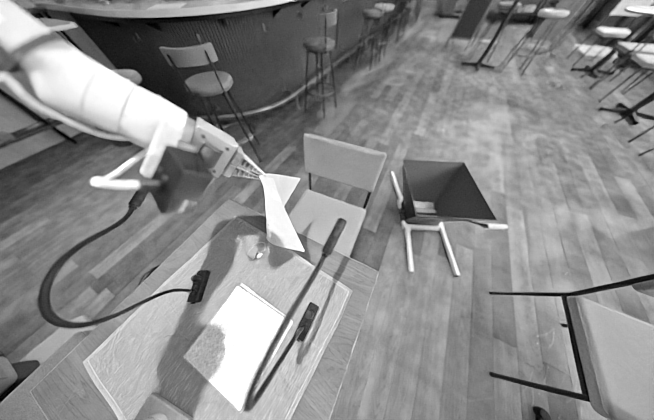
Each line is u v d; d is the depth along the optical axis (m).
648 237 1.339
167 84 2.096
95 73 0.176
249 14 1.538
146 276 1.246
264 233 0.590
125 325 0.448
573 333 0.699
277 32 1.987
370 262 1.272
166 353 0.415
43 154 2.069
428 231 1.403
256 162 1.915
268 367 0.397
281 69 2.254
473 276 1.203
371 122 2.323
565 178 1.695
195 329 0.441
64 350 0.652
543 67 3.273
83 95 0.172
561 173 1.734
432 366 0.947
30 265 1.308
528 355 0.964
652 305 1.086
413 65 3.459
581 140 2.022
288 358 0.406
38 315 1.121
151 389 0.380
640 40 3.018
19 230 1.483
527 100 2.577
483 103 2.552
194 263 0.537
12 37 0.139
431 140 2.077
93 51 2.166
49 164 1.964
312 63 2.764
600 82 2.869
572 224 1.414
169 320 0.453
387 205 1.555
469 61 3.524
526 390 0.888
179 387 0.381
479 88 2.830
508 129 2.173
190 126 0.241
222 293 0.487
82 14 1.578
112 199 1.656
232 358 0.404
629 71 3.094
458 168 1.301
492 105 2.515
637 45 2.348
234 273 0.517
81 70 0.169
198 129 0.245
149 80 2.205
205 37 1.641
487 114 2.380
